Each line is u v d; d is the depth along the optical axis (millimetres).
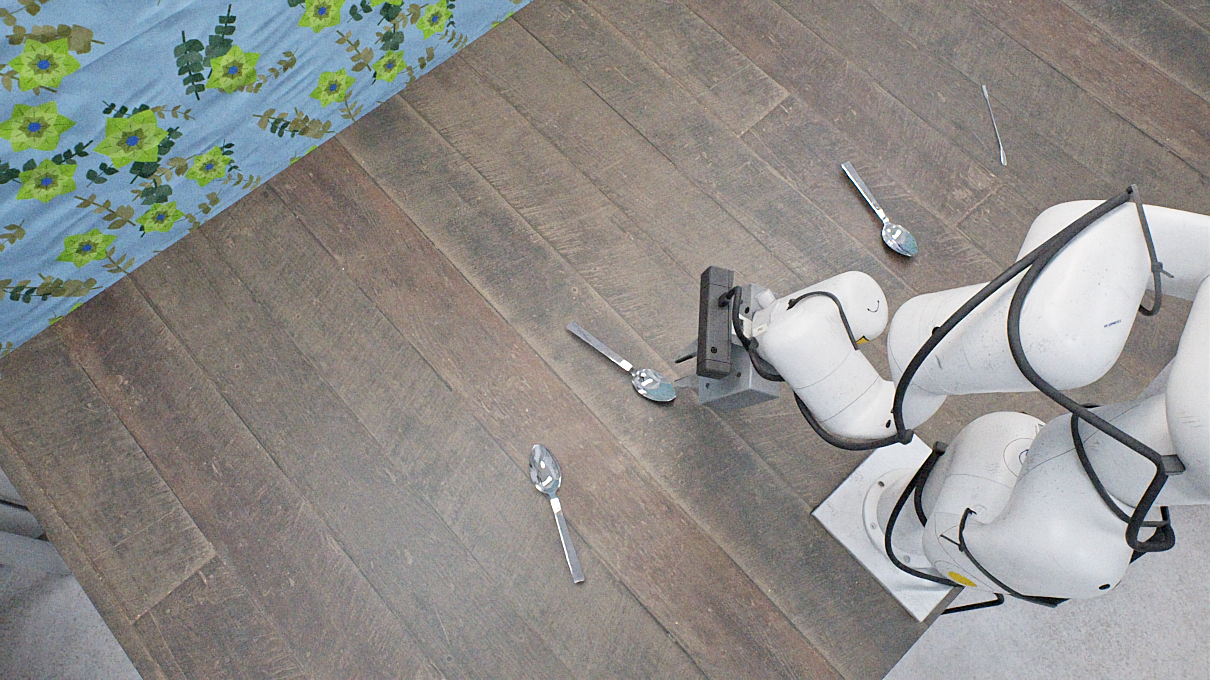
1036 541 666
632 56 1354
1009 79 1346
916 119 1315
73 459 1097
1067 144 1301
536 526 1072
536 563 1055
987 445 799
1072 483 672
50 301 1136
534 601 1038
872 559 1052
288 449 1106
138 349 1155
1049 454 699
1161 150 1299
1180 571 1772
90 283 1162
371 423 1120
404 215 1239
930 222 1247
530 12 1385
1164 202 1265
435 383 1142
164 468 1094
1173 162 1291
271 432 1114
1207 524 1809
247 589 1039
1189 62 1362
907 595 1037
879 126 1310
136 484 1086
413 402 1132
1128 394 1150
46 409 1122
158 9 944
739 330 893
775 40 1370
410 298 1189
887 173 1278
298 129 1228
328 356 1155
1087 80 1347
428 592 1041
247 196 1247
